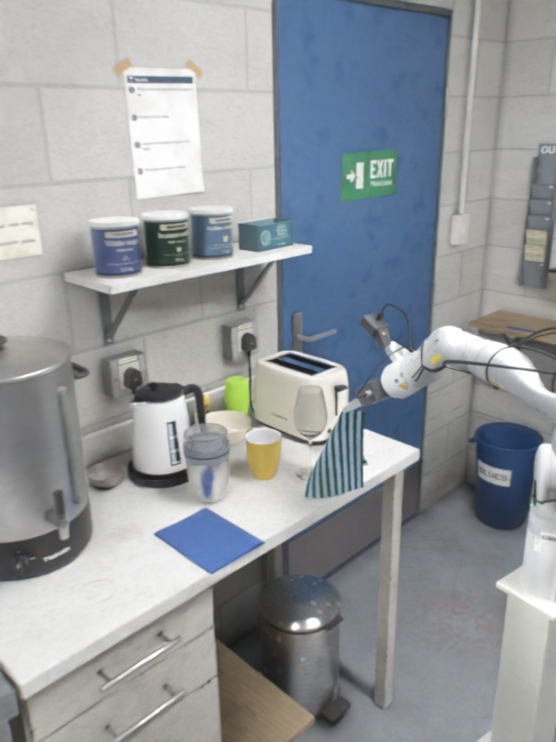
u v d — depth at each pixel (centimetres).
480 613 247.3
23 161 143.0
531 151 269.7
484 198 283.3
